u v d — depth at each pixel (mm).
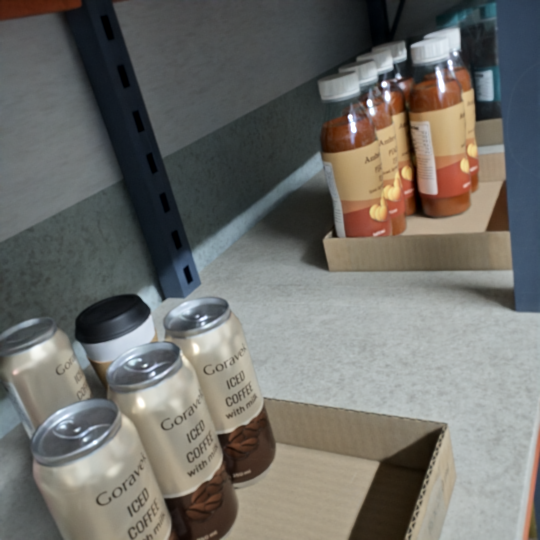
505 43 456
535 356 487
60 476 287
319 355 561
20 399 431
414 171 798
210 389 382
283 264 778
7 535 446
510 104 473
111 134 681
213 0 885
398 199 740
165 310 735
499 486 380
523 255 524
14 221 598
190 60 839
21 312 606
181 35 822
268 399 442
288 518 391
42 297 627
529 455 397
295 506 399
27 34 612
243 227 958
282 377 543
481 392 463
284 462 438
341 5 1285
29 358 420
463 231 730
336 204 691
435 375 494
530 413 431
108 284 706
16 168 600
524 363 482
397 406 470
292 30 1097
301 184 1133
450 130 728
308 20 1152
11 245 595
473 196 828
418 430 387
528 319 536
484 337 527
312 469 425
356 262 698
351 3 1331
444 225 760
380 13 1361
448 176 752
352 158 649
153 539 317
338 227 703
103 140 699
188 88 835
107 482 292
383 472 407
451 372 493
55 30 642
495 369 484
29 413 435
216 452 366
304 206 975
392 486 395
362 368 526
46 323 454
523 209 506
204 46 867
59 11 611
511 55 457
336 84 629
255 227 938
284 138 1074
